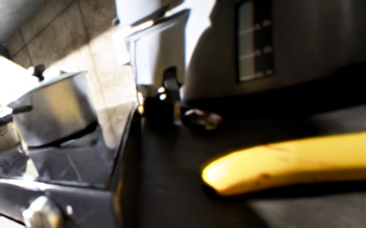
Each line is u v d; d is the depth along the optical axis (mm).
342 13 177
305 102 191
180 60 198
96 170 118
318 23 181
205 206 123
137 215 136
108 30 419
